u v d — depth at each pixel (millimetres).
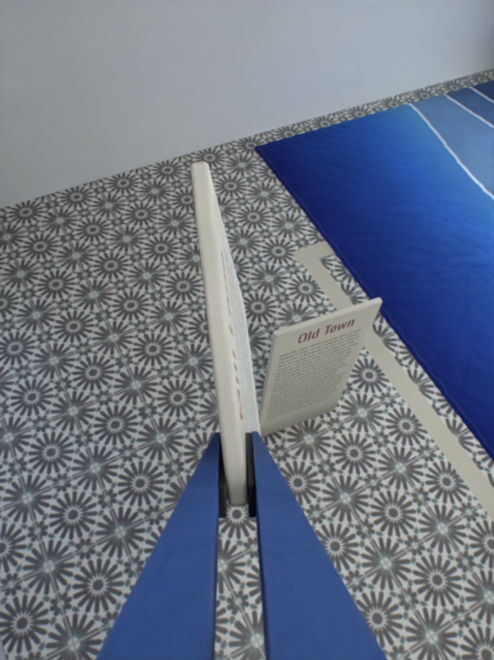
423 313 718
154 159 854
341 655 87
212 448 162
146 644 90
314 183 852
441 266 767
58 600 505
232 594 517
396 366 670
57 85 689
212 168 861
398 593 524
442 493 583
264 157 881
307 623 94
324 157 890
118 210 798
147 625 94
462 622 512
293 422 610
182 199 818
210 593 102
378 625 507
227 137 891
